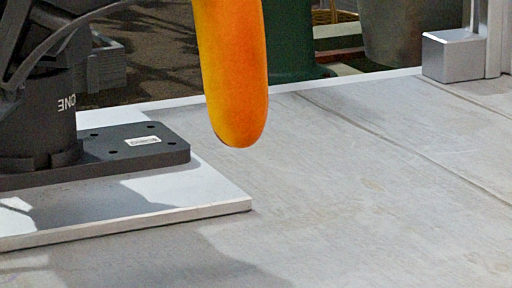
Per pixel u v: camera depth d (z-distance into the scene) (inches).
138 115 36.67
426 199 31.12
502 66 41.92
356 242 28.61
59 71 31.02
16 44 23.27
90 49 31.37
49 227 28.59
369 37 70.95
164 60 161.76
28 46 23.84
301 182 32.36
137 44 169.99
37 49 23.24
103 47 148.92
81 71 147.56
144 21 183.02
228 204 30.14
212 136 36.00
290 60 66.50
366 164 33.61
